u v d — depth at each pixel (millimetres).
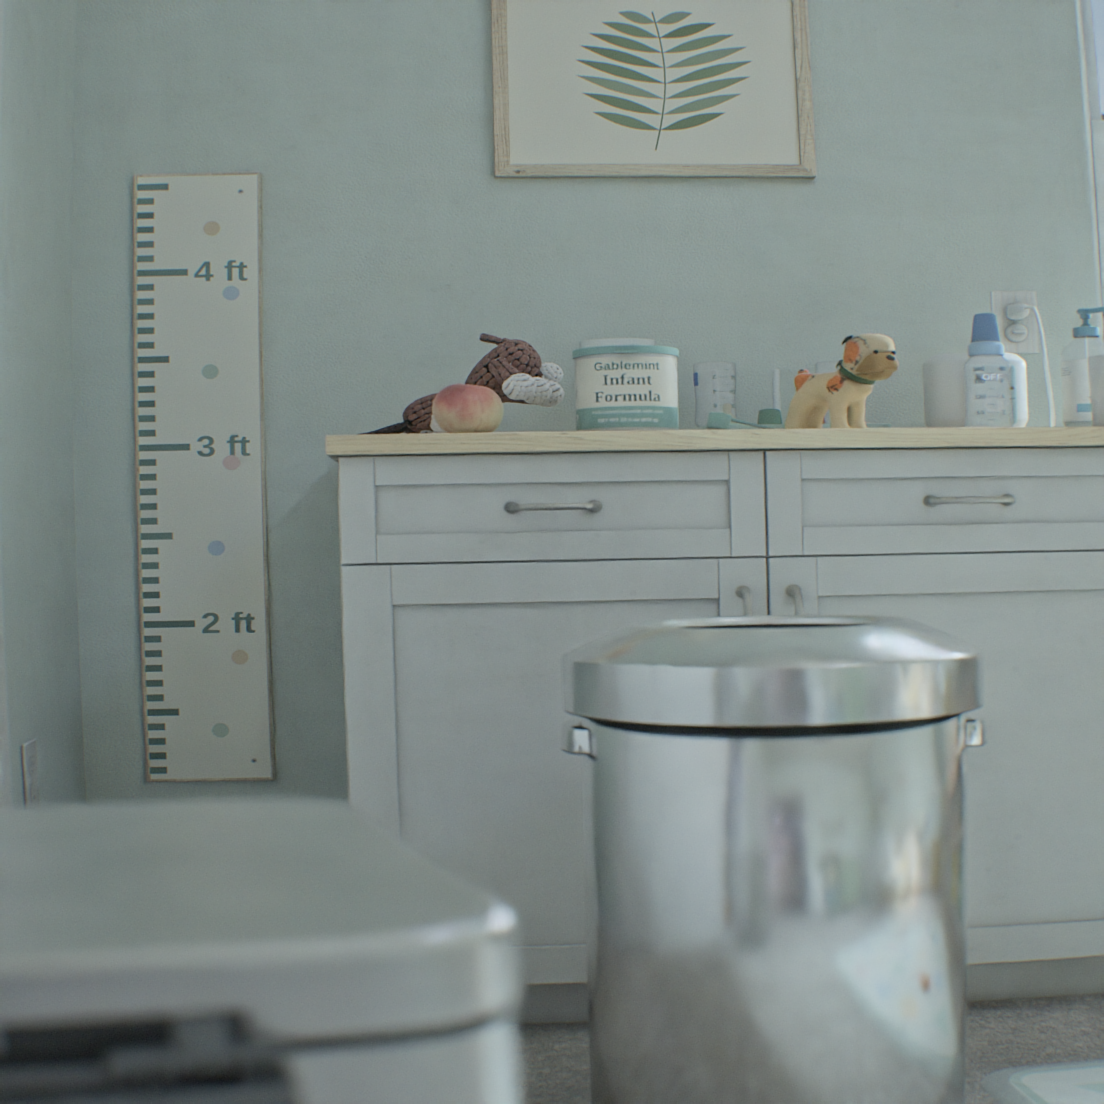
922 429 2215
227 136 2623
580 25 2648
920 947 1733
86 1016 529
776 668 1672
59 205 2510
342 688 2639
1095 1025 2194
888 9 2694
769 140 2669
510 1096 592
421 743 2196
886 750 1709
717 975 1705
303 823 782
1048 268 2713
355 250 2638
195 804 840
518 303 2655
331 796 2638
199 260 2609
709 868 1707
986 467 2238
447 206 2647
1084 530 2247
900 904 1717
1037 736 2251
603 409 2250
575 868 2210
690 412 2674
